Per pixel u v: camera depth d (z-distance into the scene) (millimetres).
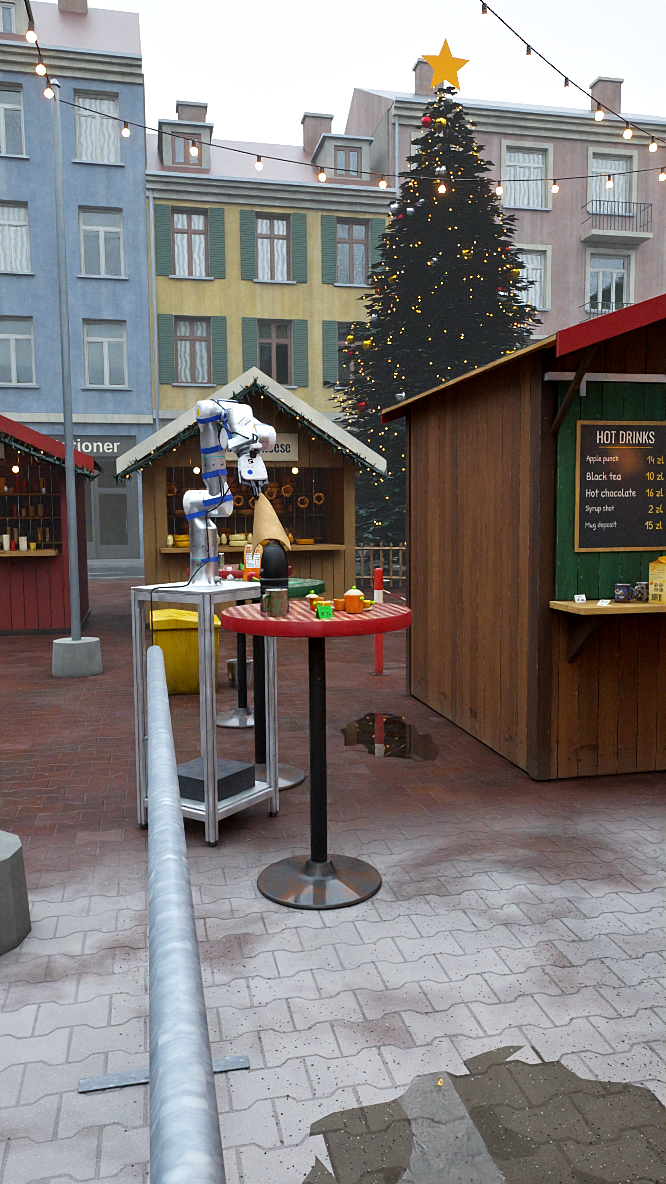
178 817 905
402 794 4350
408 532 6595
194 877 3383
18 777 4701
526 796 4305
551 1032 2361
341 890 3192
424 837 3776
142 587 3806
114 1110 2073
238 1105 2081
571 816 4019
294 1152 1930
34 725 5858
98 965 2734
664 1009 2467
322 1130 1998
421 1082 2161
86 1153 1935
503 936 2892
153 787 1000
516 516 4695
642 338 4444
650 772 4685
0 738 5530
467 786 4470
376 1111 2058
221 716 5947
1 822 4014
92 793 4414
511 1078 2174
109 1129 2010
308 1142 1959
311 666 3227
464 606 5506
